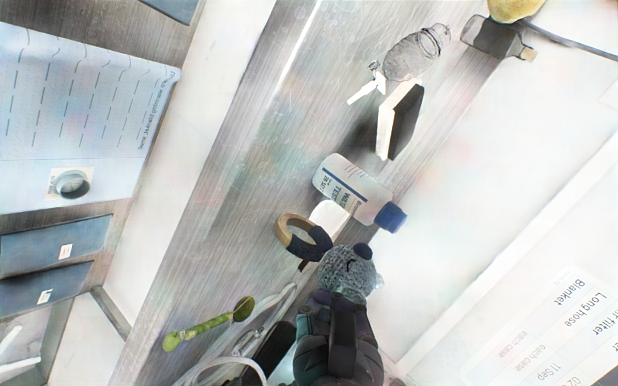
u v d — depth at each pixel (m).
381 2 0.258
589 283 0.512
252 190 0.286
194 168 0.929
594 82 0.487
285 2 0.215
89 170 0.859
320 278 0.334
